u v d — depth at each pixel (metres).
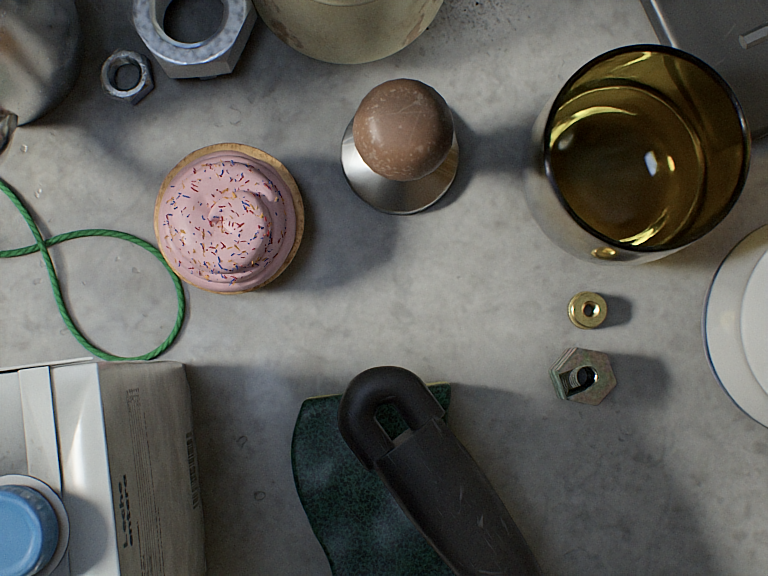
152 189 0.527
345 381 0.523
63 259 0.525
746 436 0.522
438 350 0.524
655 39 0.532
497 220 0.527
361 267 0.526
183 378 0.505
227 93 0.529
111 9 0.531
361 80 0.530
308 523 0.519
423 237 0.526
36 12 0.451
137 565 0.370
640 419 0.522
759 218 0.528
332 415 0.496
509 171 0.528
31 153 0.528
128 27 0.531
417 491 0.434
